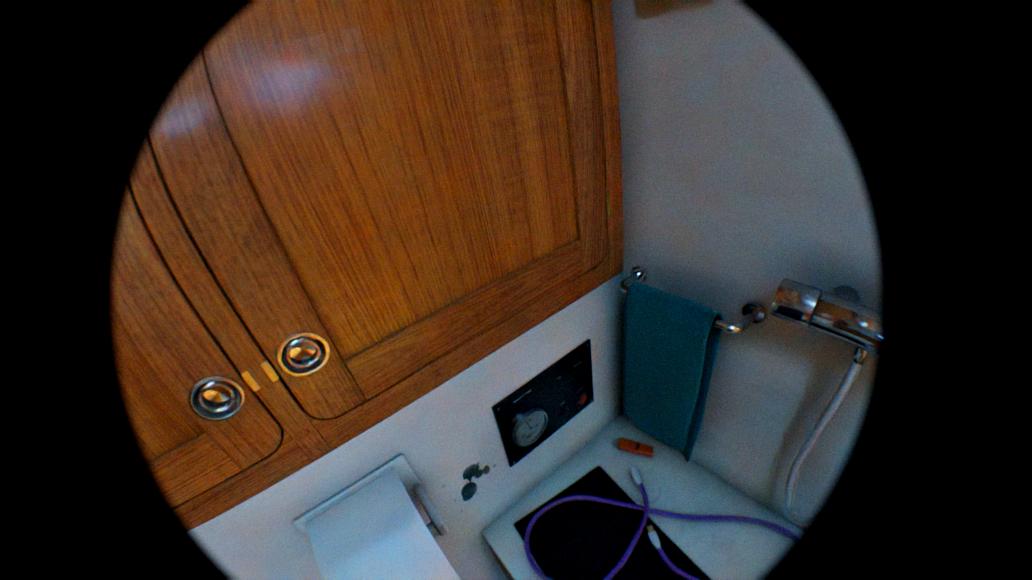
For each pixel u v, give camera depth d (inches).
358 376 13.27
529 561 19.82
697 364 16.42
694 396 17.52
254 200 9.33
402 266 13.04
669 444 20.96
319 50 9.06
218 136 8.23
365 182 11.24
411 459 16.37
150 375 9.05
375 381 13.79
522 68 13.03
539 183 15.51
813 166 10.79
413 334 14.09
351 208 11.27
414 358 14.52
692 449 21.16
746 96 11.65
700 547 18.42
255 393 11.28
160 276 8.41
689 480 22.22
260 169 9.33
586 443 26.67
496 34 11.92
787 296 11.87
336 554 12.43
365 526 13.33
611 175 17.77
